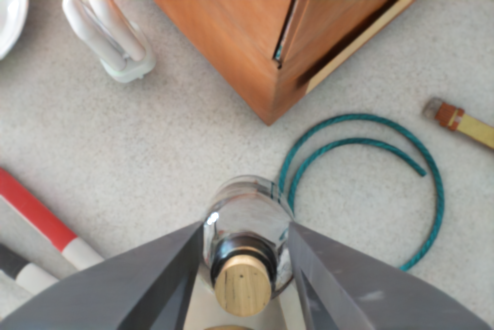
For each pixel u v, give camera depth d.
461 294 0.325
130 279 0.091
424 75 0.338
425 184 0.332
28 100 0.345
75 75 0.345
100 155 0.340
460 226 0.329
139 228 0.335
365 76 0.340
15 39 0.323
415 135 0.335
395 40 0.341
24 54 0.348
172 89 0.343
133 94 0.343
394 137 0.335
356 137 0.336
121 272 0.094
